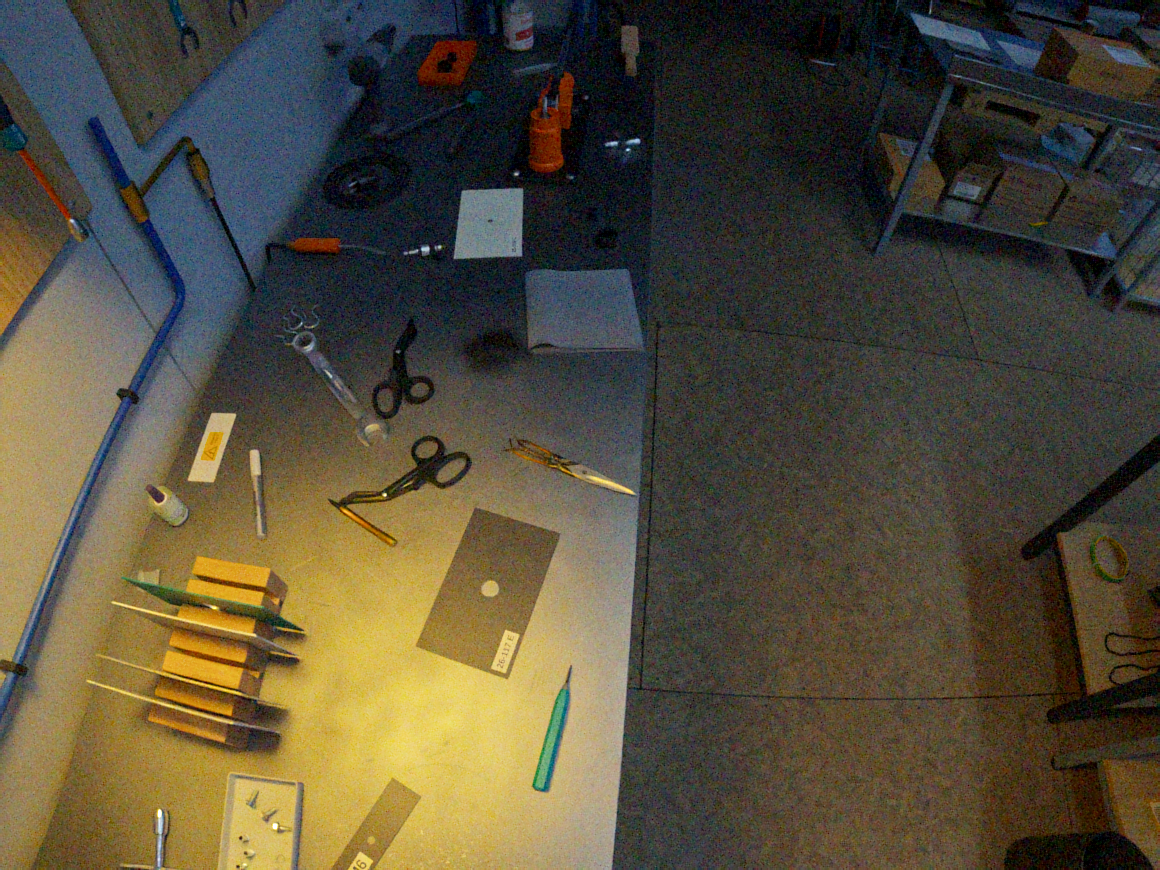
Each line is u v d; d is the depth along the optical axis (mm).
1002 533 1800
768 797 1424
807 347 2182
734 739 1504
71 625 724
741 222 2535
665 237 2471
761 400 2057
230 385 977
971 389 2101
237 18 898
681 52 3389
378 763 689
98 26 616
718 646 1634
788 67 3352
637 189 1244
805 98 3149
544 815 664
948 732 1487
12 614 618
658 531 1810
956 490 1883
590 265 1122
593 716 726
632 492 878
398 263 1124
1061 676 1547
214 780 663
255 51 1006
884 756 1465
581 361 1006
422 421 943
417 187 1246
